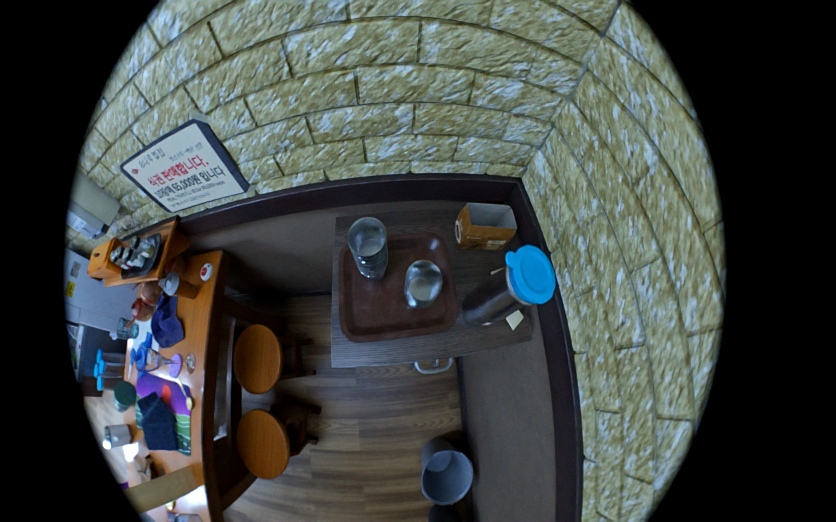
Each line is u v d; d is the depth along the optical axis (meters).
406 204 0.586
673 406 0.101
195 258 0.597
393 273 0.503
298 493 0.863
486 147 0.407
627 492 0.127
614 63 0.144
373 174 0.471
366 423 1.044
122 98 0.120
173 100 0.188
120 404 0.296
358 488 0.901
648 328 0.165
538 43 0.197
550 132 0.356
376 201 0.533
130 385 0.374
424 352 0.443
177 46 0.125
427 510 0.851
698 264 0.088
